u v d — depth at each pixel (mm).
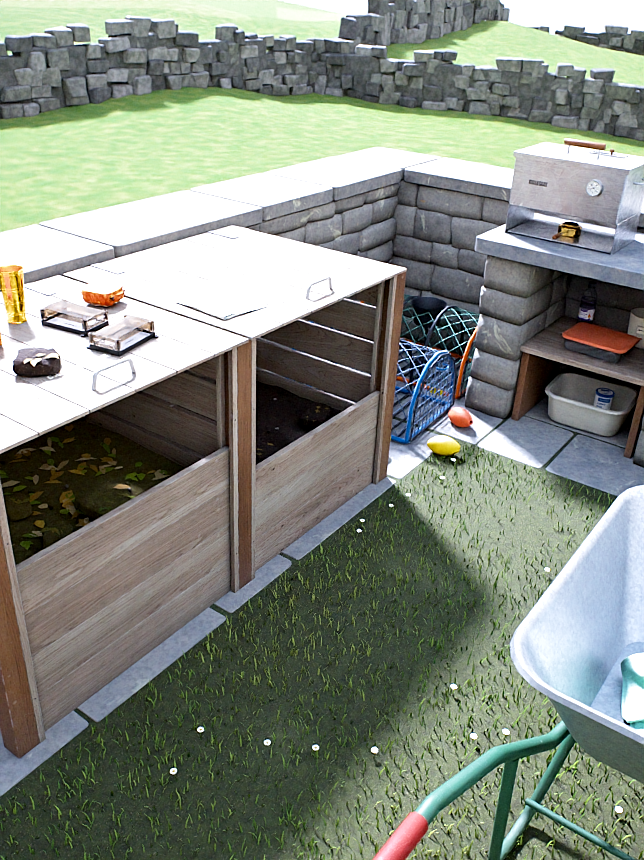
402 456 3272
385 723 2098
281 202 3304
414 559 2698
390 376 2895
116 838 1777
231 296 2388
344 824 1841
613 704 1737
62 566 1893
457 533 2834
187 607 2360
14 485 2339
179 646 2304
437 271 4100
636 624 1922
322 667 2259
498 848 1668
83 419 2702
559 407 3515
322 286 2510
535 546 2786
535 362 3523
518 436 3456
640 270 2963
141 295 2378
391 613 2463
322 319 2985
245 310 2289
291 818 1846
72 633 1994
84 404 1775
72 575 1930
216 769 1955
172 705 2121
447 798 1310
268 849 1781
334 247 3733
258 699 2150
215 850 1770
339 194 3603
